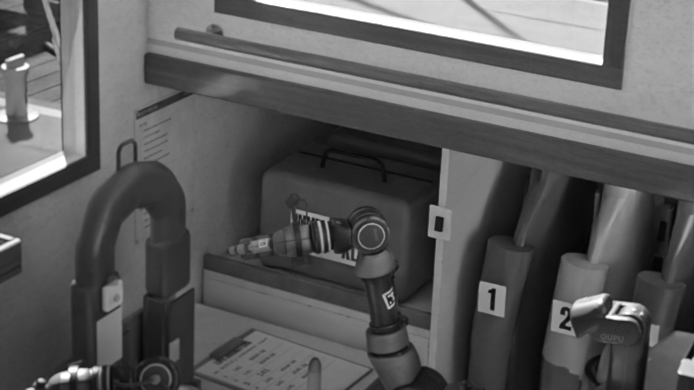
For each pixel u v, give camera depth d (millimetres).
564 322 2877
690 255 2877
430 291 3133
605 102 2441
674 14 2350
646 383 2289
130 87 2791
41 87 7175
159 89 2885
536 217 2995
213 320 3079
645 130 2366
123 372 2229
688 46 2354
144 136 2863
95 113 2690
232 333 3029
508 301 2945
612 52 2405
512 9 3213
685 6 2338
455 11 3163
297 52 2622
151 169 2492
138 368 2233
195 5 2745
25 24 8231
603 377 2421
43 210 2609
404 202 3000
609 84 2422
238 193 3257
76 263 2369
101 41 2678
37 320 2652
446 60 2548
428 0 3241
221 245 3229
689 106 2380
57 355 2730
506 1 3280
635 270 3067
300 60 2614
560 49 2493
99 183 2754
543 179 3032
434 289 2924
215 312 3115
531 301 3027
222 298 3163
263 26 2692
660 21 2363
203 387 2809
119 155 2429
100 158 2742
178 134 2977
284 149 3422
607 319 2174
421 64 2571
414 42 2558
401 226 3001
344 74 2645
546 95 2484
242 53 2728
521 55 2476
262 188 3130
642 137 2429
